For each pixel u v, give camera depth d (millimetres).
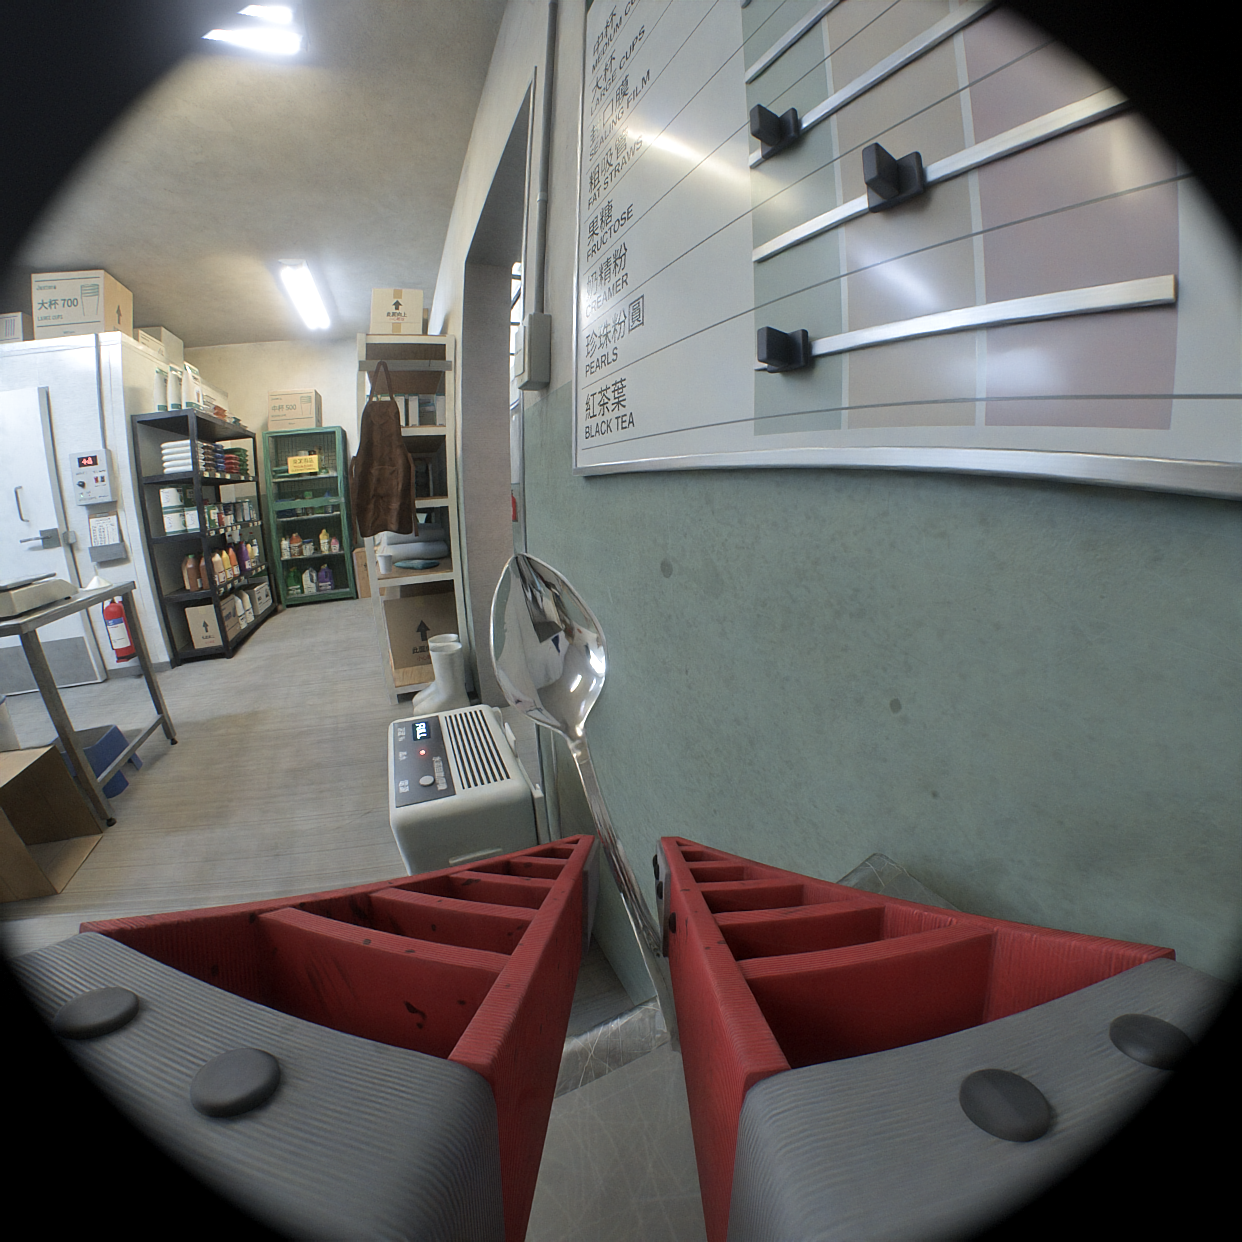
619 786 625
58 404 1457
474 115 1239
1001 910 167
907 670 222
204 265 1810
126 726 1500
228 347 3099
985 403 151
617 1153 81
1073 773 141
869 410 206
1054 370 122
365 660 2565
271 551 3881
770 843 341
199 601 2440
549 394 682
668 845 81
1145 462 99
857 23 129
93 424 1608
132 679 1994
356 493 1677
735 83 211
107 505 1770
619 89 337
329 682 2225
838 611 262
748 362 278
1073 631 141
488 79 1011
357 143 1263
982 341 144
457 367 1734
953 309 152
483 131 1096
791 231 213
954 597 193
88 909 650
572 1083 102
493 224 1198
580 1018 709
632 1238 60
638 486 465
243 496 3592
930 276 156
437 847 596
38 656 753
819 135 176
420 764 690
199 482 2110
